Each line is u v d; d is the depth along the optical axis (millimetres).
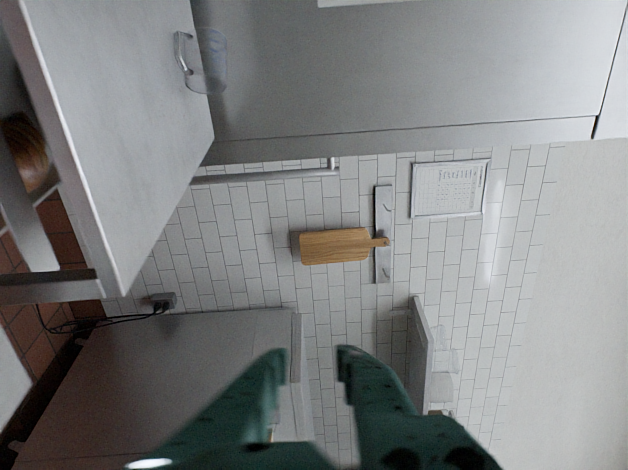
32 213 459
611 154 1776
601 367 2372
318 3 836
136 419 1582
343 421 2529
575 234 1956
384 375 121
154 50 575
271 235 1915
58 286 435
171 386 1702
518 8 854
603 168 1805
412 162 1768
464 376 2377
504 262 2019
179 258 1959
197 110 767
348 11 848
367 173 1786
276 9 843
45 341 1879
